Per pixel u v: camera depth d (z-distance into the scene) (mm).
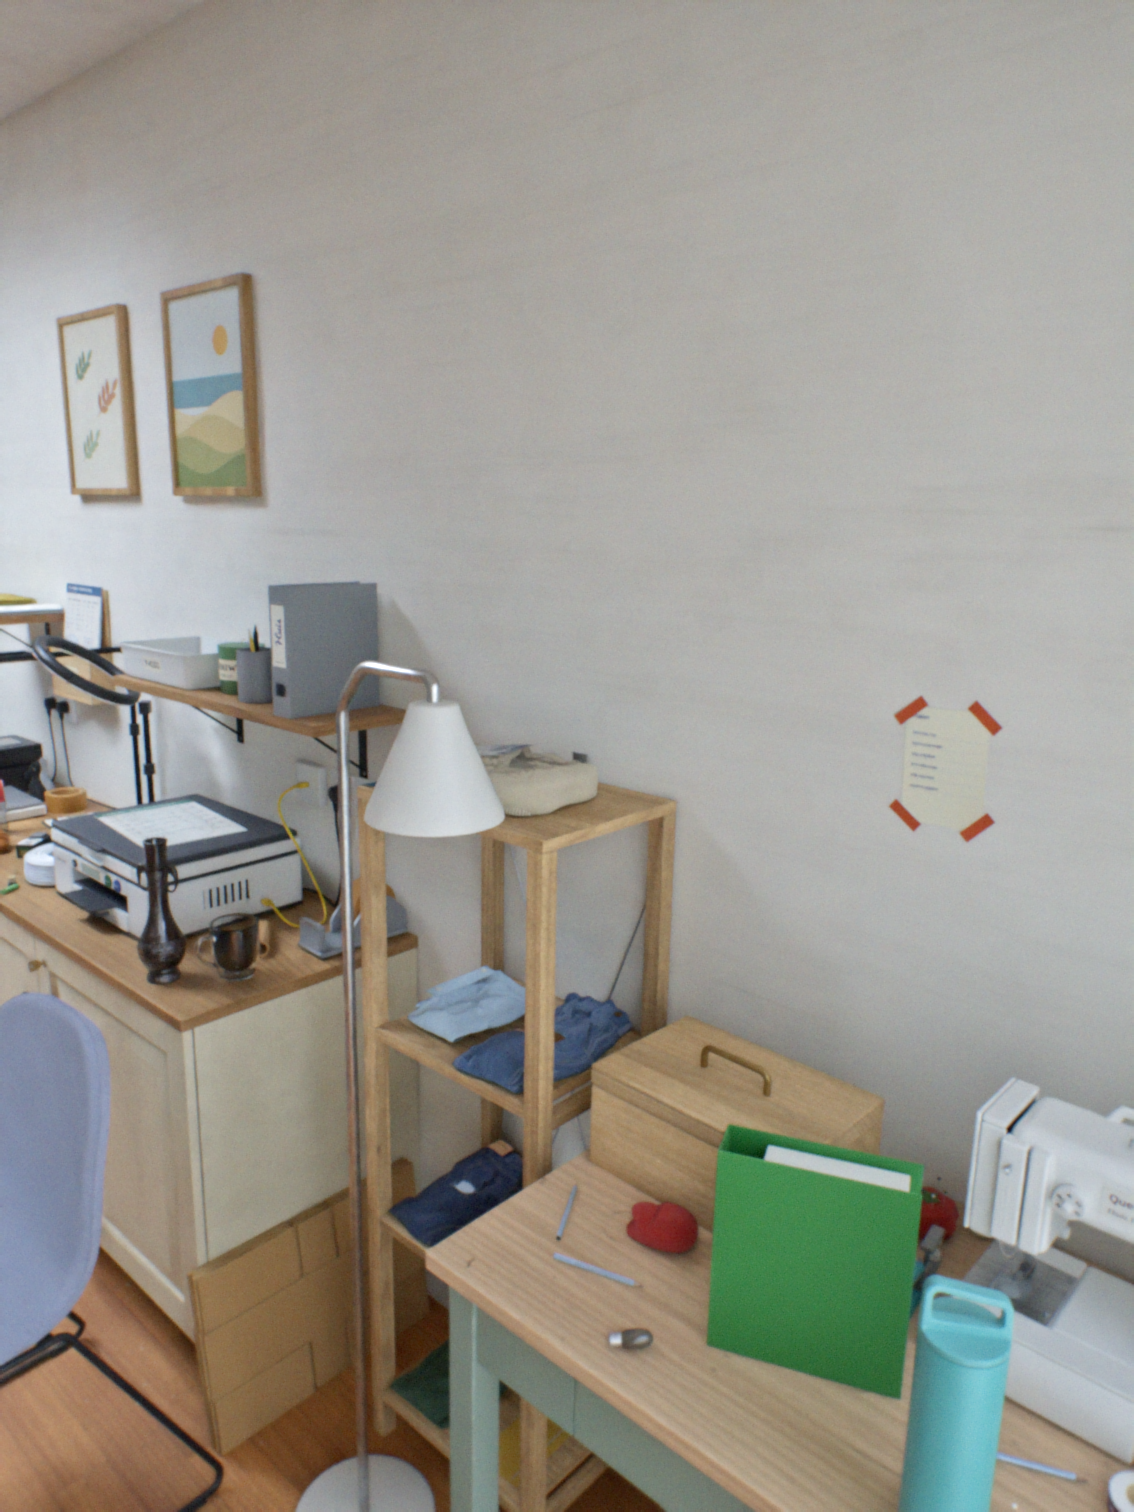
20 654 2507
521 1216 1354
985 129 1182
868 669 1374
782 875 1511
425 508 1906
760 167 1371
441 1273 1271
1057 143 1136
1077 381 1158
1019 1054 1316
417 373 1867
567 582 1703
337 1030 2002
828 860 1457
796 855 1490
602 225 1552
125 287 2502
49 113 2624
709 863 1596
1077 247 1138
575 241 1590
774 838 1511
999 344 1206
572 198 1581
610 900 1745
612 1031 1686
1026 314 1182
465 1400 1312
